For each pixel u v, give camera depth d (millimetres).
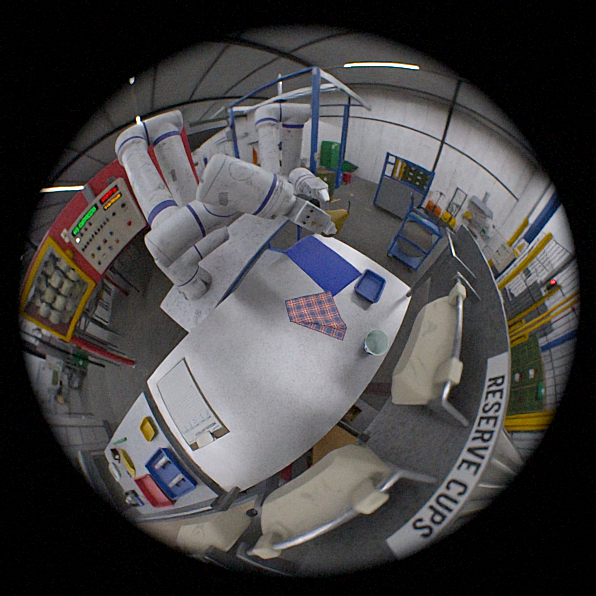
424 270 1877
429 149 1777
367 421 858
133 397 737
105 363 789
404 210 2618
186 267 476
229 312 499
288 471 512
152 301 1545
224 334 456
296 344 445
